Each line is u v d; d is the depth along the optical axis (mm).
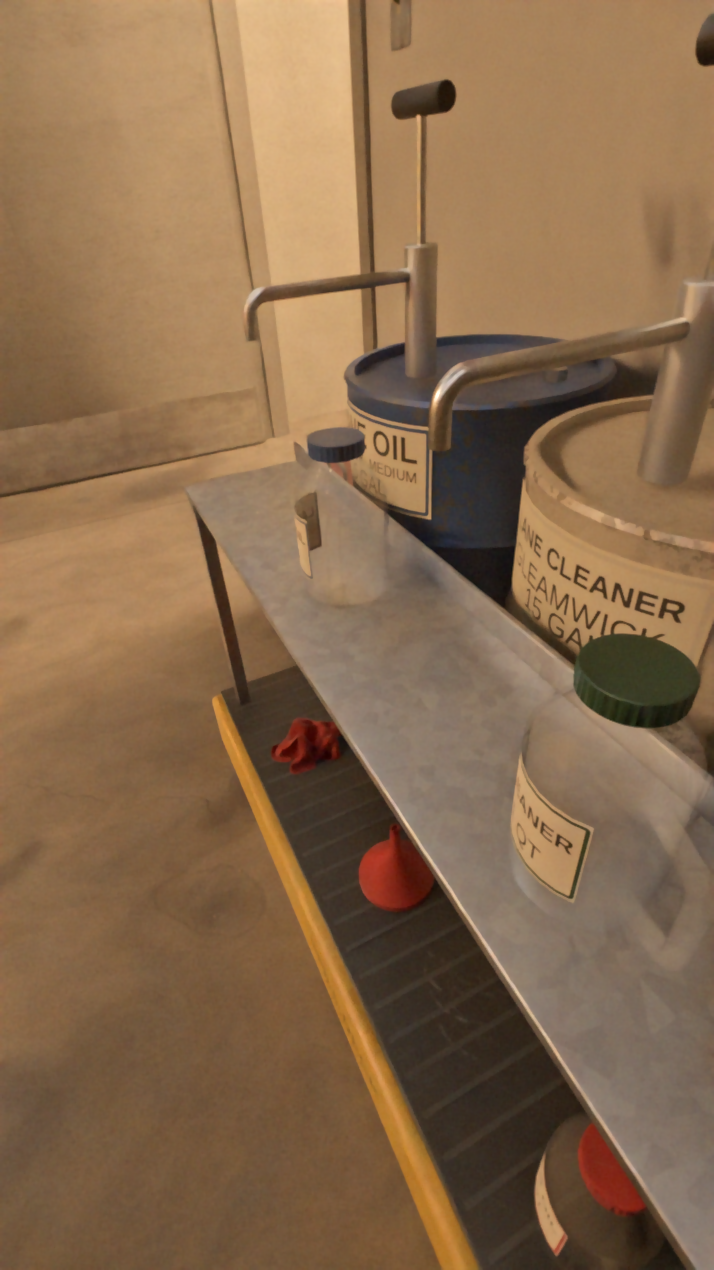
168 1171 783
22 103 1953
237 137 2253
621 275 917
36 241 2131
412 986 792
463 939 836
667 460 524
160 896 1075
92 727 1417
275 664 1561
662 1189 291
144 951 1001
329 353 2990
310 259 2740
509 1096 697
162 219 2249
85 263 2219
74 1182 781
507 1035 744
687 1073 326
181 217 2270
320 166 2577
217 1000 936
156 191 2201
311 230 2683
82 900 1078
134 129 2093
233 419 2724
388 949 831
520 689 562
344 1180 766
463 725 530
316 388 3051
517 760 496
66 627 1744
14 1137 821
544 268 1044
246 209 2376
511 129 1022
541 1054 727
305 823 997
